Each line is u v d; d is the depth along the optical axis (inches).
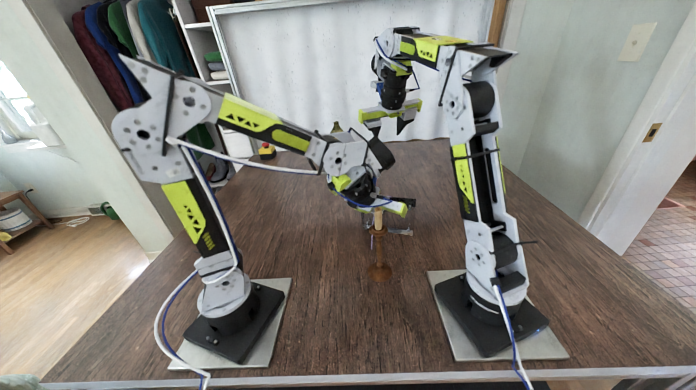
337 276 22.48
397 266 22.91
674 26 29.73
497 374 15.44
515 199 30.57
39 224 94.04
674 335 16.04
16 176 88.81
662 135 33.14
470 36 42.37
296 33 42.12
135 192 58.21
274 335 17.80
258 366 16.16
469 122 14.10
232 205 35.03
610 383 38.17
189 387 17.86
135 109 10.16
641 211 45.13
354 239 26.64
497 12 43.05
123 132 10.18
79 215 97.50
